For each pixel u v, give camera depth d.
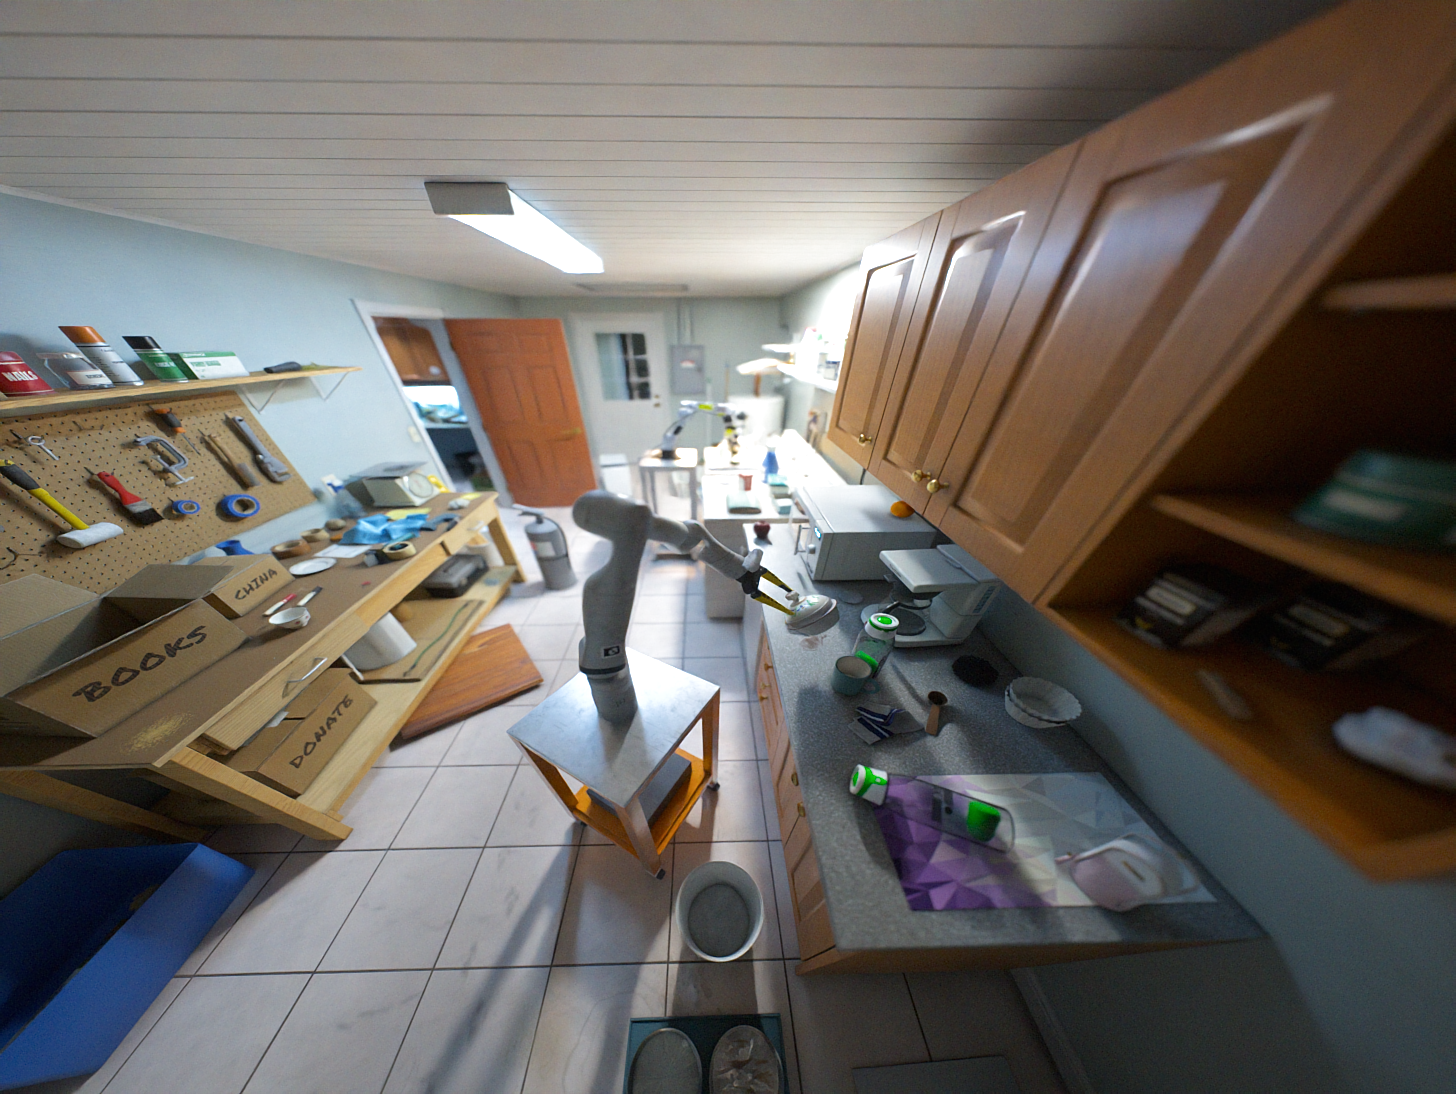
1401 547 0.332
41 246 1.128
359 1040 0.982
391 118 0.732
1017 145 0.840
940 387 0.831
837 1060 0.954
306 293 1.887
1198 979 0.680
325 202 1.200
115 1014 0.966
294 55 0.566
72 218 1.184
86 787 1.192
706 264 2.282
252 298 1.658
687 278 2.860
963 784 0.787
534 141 0.821
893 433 1.049
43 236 1.131
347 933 1.157
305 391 1.873
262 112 0.715
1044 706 0.890
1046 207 0.569
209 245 1.515
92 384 1.099
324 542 1.794
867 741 0.865
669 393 4.705
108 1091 0.916
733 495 2.048
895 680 1.024
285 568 1.595
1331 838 0.319
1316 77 0.320
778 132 0.784
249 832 1.392
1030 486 0.607
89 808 1.121
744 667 2.080
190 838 1.337
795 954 1.117
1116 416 0.479
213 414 1.498
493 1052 0.965
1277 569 0.541
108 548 1.228
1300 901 0.561
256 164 0.931
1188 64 0.587
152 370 1.244
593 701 1.018
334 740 1.472
